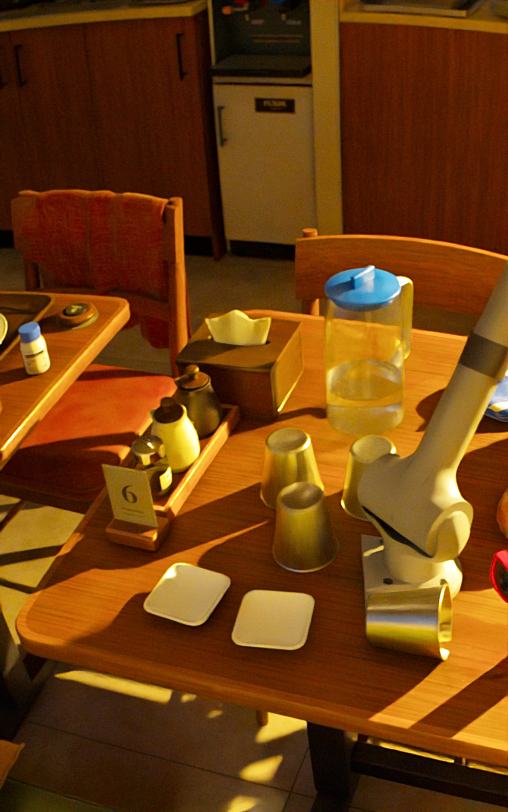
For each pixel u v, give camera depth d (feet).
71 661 3.412
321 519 3.517
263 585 3.578
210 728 6.126
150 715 6.172
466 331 9.045
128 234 5.448
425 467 3.233
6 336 4.678
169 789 5.835
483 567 3.663
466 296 5.012
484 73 7.608
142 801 5.774
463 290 4.995
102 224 5.482
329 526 3.583
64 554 3.666
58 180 9.374
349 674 3.332
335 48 7.687
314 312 5.235
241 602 3.524
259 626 3.428
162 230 5.358
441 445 3.202
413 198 8.746
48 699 6.224
